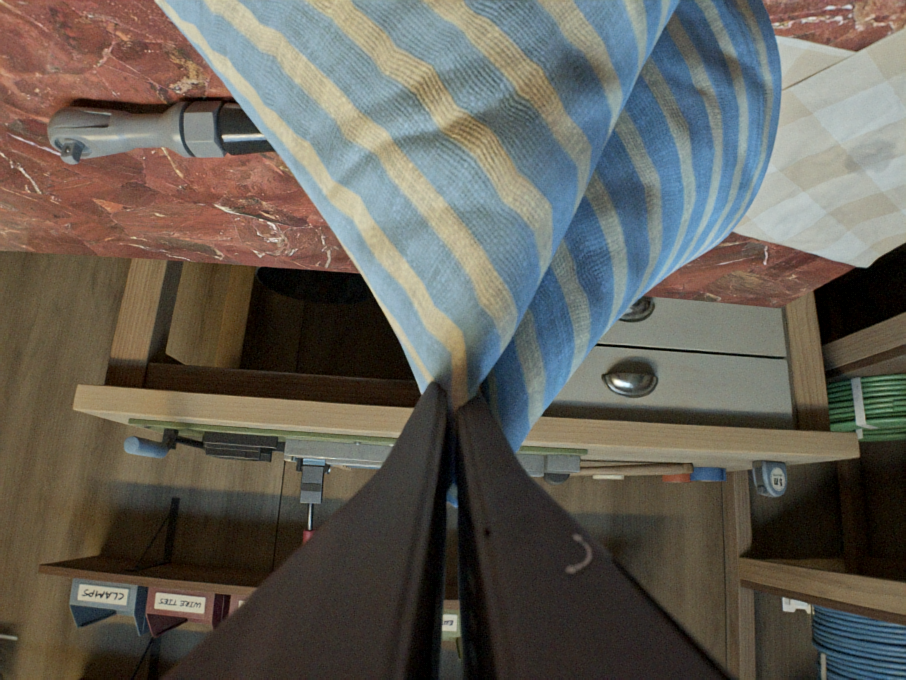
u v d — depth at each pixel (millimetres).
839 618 1050
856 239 511
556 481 1128
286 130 94
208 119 379
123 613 1340
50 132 381
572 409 944
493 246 78
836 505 1527
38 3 305
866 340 1014
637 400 955
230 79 102
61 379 1508
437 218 81
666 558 1466
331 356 1568
